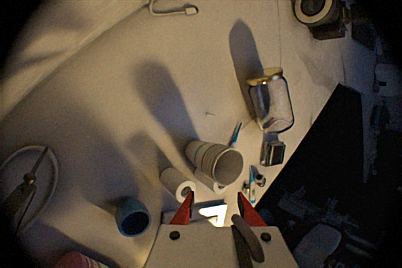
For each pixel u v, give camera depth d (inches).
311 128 67.49
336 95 48.39
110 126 12.20
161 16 12.37
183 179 13.14
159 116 13.95
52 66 8.56
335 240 54.58
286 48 20.41
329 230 59.07
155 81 13.21
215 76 15.93
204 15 14.11
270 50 19.01
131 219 13.58
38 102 9.63
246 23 16.54
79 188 11.86
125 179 13.53
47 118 10.07
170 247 3.69
